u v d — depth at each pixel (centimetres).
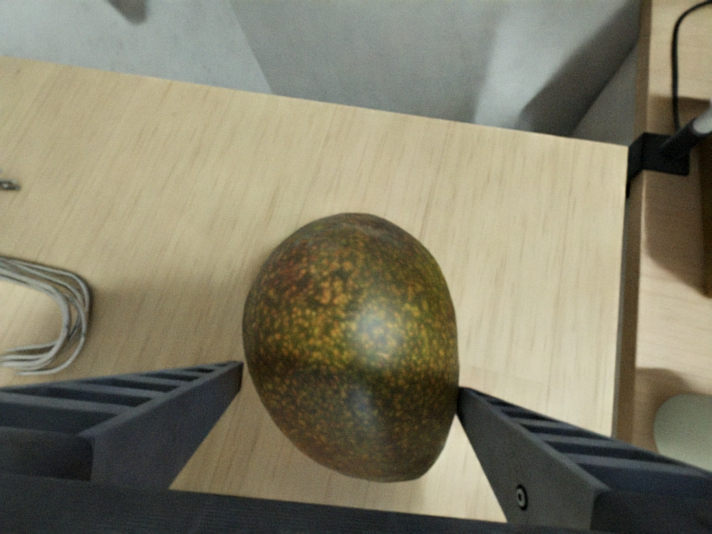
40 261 25.3
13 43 36.6
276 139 26.7
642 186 38.9
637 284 35.9
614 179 23.3
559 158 24.1
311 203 24.8
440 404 9.7
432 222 23.5
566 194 23.3
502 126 79.6
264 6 65.4
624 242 43.7
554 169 23.9
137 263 24.6
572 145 24.3
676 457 28.9
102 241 25.4
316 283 8.7
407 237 10.8
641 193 38.8
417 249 10.5
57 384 6.9
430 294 9.5
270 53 76.0
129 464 5.7
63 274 24.0
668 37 44.1
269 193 25.3
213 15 63.3
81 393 6.8
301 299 8.6
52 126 29.0
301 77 80.6
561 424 8.4
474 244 22.8
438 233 23.3
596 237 22.2
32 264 24.5
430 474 19.2
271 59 77.6
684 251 36.2
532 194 23.5
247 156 26.4
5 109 30.1
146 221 25.5
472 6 56.0
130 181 26.7
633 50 52.5
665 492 6.2
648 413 32.2
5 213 26.9
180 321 23.1
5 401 5.7
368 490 19.2
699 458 26.5
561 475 5.9
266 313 9.0
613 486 6.2
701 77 42.0
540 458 6.6
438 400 9.5
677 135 36.3
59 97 29.9
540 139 24.6
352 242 9.3
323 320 8.4
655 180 38.7
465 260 22.6
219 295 23.3
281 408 9.3
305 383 8.7
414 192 24.3
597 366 20.0
